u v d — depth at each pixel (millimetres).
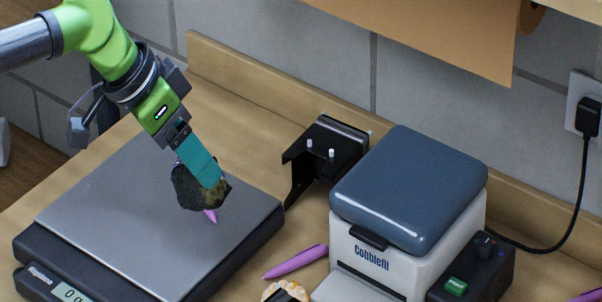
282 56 1975
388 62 1824
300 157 1816
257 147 1946
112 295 1635
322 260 1738
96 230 1725
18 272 1727
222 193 1421
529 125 1700
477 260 1637
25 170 2498
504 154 1753
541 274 1703
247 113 2018
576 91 1607
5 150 2496
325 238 1774
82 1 1276
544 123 1681
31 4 2146
